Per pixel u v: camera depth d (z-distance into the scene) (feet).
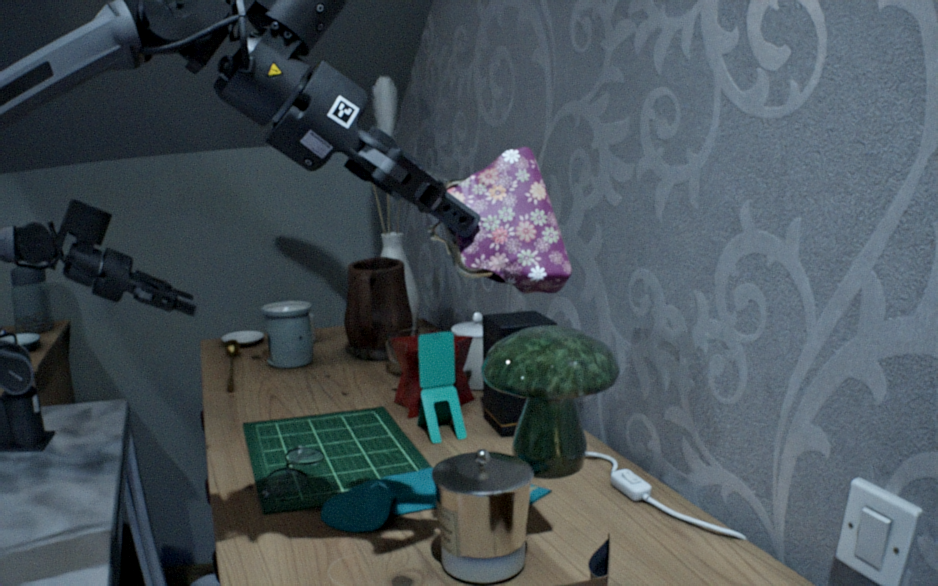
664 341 2.855
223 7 1.507
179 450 6.201
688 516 2.511
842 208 1.905
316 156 1.708
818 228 2.010
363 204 6.394
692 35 2.446
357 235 6.430
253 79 1.602
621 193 3.046
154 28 1.436
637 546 2.333
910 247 1.676
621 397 3.200
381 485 2.662
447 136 5.004
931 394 1.635
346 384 4.100
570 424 2.851
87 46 1.393
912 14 1.522
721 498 2.556
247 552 2.305
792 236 2.123
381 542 2.409
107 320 5.760
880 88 1.691
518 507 2.113
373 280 4.422
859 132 1.797
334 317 6.500
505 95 4.040
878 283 1.802
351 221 6.386
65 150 5.218
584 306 3.448
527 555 2.315
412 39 5.345
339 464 3.021
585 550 2.330
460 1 4.533
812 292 2.062
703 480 2.660
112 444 3.274
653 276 2.888
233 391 3.969
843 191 1.892
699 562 2.198
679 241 2.699
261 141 5.911
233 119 5.578
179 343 6.036
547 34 3.487
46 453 3.102
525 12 3.682
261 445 3.204
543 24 3.513
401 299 4.537
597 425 3.423
